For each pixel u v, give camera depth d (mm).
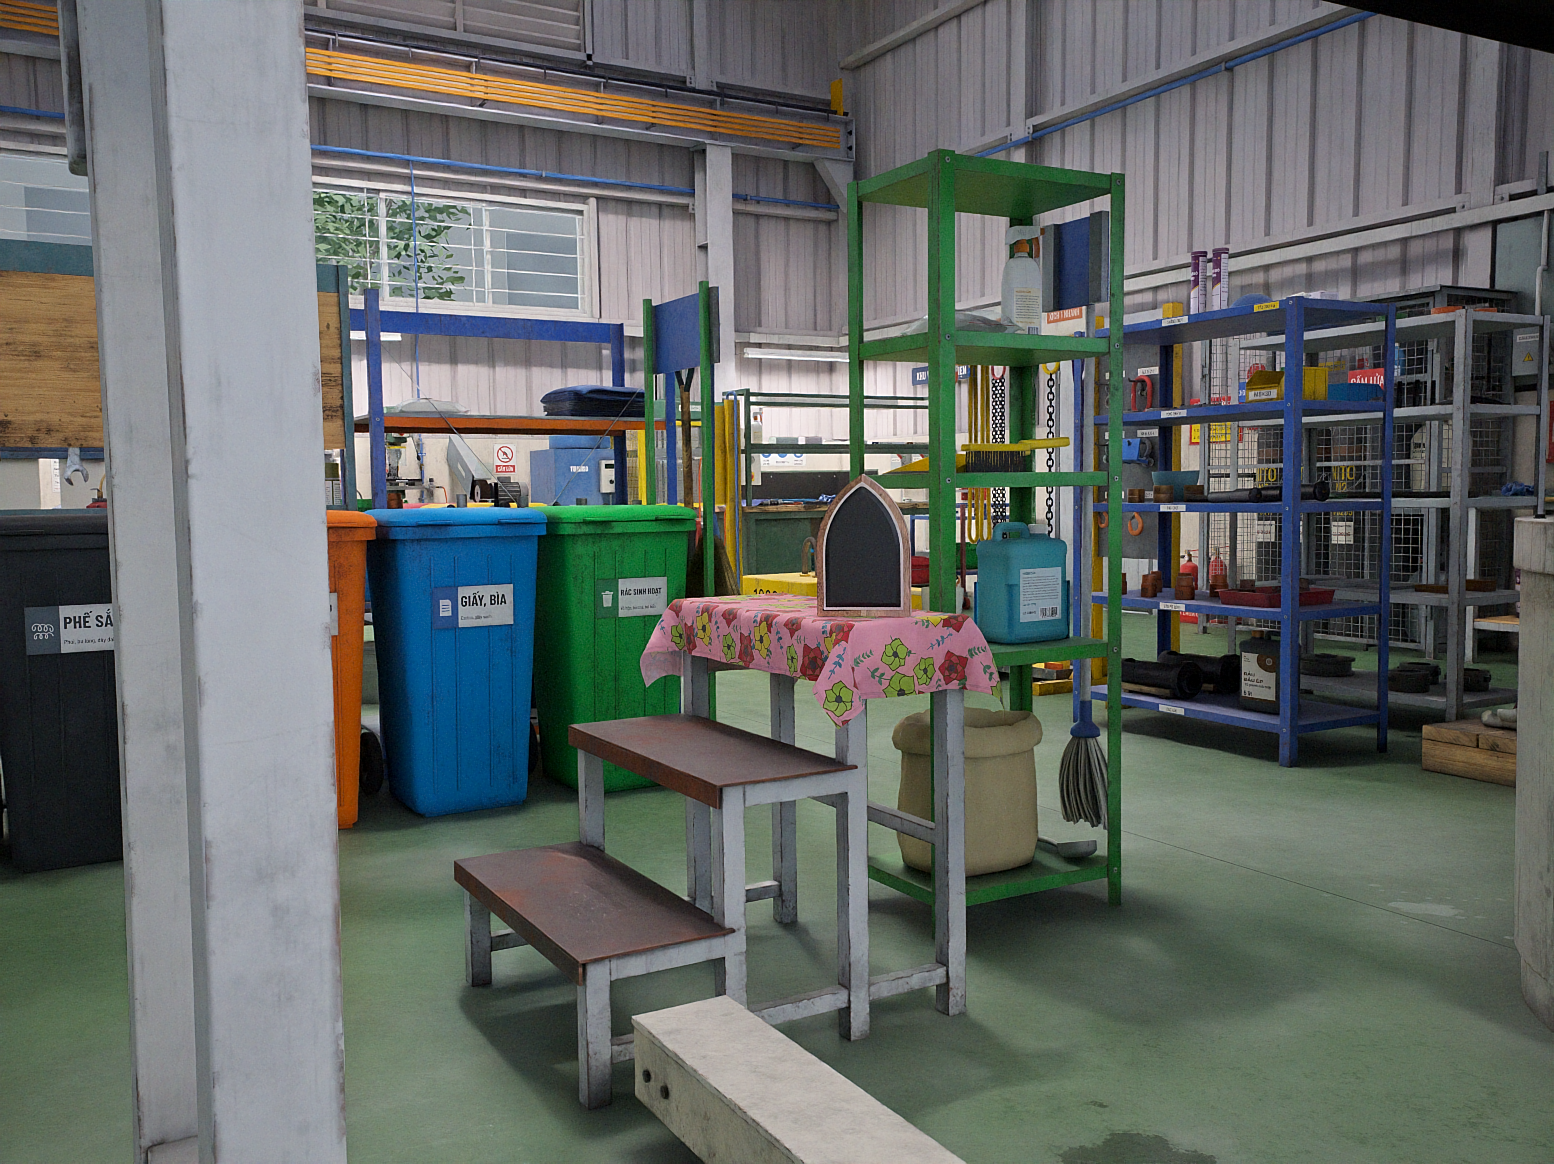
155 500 1034
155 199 1023
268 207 614
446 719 3929
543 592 4287
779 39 12885
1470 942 2776
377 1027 2400
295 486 626
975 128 11512
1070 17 10457
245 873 625
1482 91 7476
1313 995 2494
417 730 3899
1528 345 7161
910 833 2490
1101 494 6138
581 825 2703
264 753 626
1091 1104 2064
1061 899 3075
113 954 2816
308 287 624
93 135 1002
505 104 11214
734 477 9280
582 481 11267
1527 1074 2167
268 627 624
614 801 4103
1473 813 3842
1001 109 11207
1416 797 4039
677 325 4525
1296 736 4478
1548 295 7182
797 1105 1666
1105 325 10028
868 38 12843
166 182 607
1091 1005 2451
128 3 1009
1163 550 5562
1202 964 2655
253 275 612
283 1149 641
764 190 12891
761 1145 1625
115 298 1013
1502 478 7374
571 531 4044
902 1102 2075
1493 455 7495
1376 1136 1963
